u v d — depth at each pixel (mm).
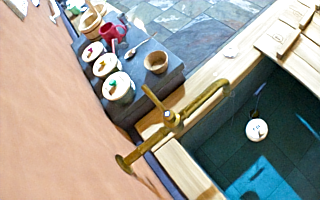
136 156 464
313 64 588
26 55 378
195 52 1515
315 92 542
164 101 787
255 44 738
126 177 426
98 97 794
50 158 231
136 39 880
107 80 721
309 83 567
